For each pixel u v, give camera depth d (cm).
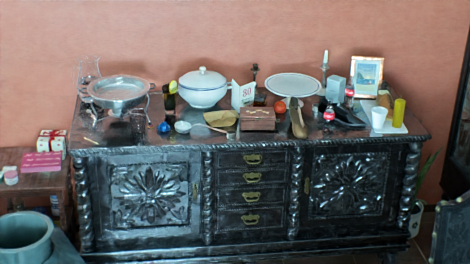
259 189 333.2
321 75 380.4
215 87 336.7
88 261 333.4
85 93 316.7
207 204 327.3
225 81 342.4
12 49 349.3
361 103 353.5
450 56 386.1
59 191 339.9
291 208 336.0
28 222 289.7
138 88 331.6
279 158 326.6
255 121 320.4
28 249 266.1
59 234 303.7
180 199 330.5
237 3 354.7
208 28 358.7
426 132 326.4
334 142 318.2
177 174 322.6
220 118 333.4
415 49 381.0
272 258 346.0
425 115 401.7
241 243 340.6
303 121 322.4
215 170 326.5
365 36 373.2
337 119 333.9
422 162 416.8
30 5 340.4
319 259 388.5
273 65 373.5
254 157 324.2
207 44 362.7
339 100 350.0
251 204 336.5
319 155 328.6
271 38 366.2
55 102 365.8
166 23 354.3
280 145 314.7
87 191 316.9
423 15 372.3
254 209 338.2
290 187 335.1
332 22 366.8
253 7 356.8
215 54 365.9
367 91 359.9
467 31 380.4
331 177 335.6
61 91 363.4
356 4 364.0
